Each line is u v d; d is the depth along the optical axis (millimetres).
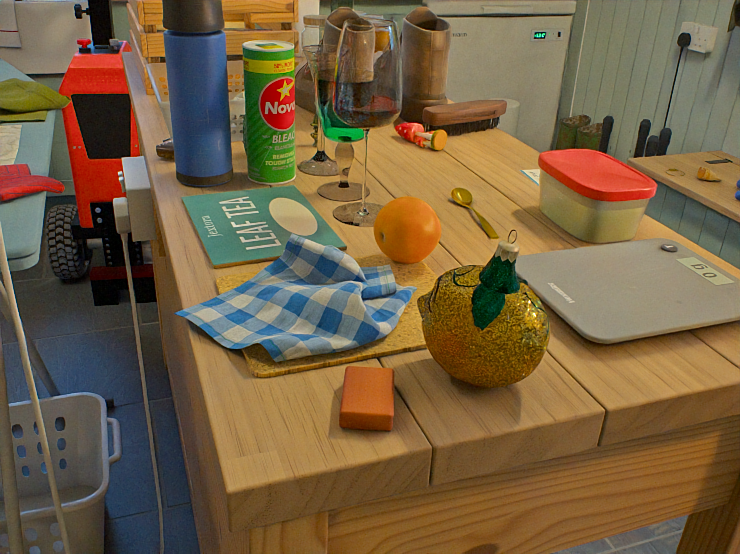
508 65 3270
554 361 624
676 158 2519
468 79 3235
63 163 2828
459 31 3115
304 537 535
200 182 949
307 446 516
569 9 3239
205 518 1128
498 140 1196
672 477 694
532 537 662
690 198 2288
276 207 892
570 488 647
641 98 2986
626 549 1558
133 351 2147
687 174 2371
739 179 2259
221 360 606
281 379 585
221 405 553
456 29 3107
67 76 2059
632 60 3008
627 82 3054
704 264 765
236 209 881
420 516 596
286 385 579
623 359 631
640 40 2949
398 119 1285
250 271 750
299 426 535
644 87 2964
